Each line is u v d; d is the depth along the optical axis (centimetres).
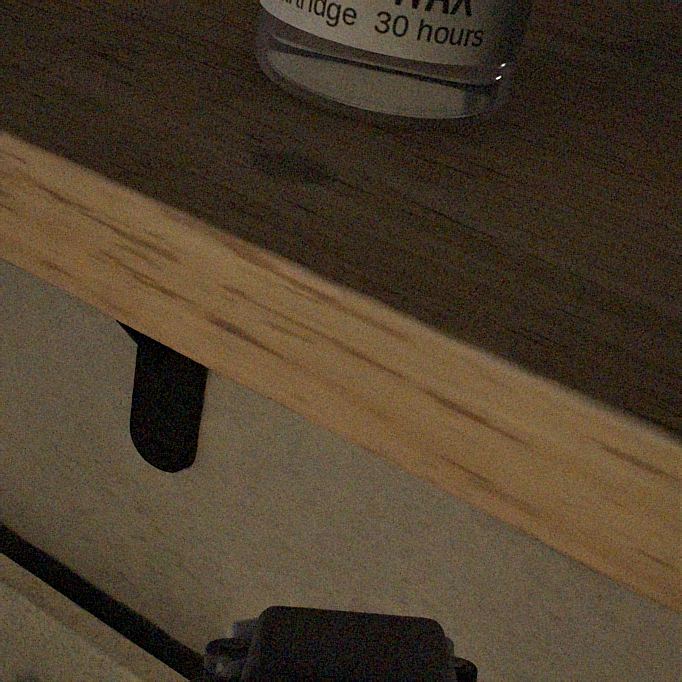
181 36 18.6
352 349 11.3
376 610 50.0
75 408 56.9
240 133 14.7
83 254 13.1
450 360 10.7
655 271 13.2
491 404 10.6
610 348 11.1
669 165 17.4
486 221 13.6
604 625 43.2
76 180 12.7
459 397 10.8
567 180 15.7
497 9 15.5
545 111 18.8
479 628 46.9
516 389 10.4
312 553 50.9
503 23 15.8
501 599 45.6
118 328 52.7
